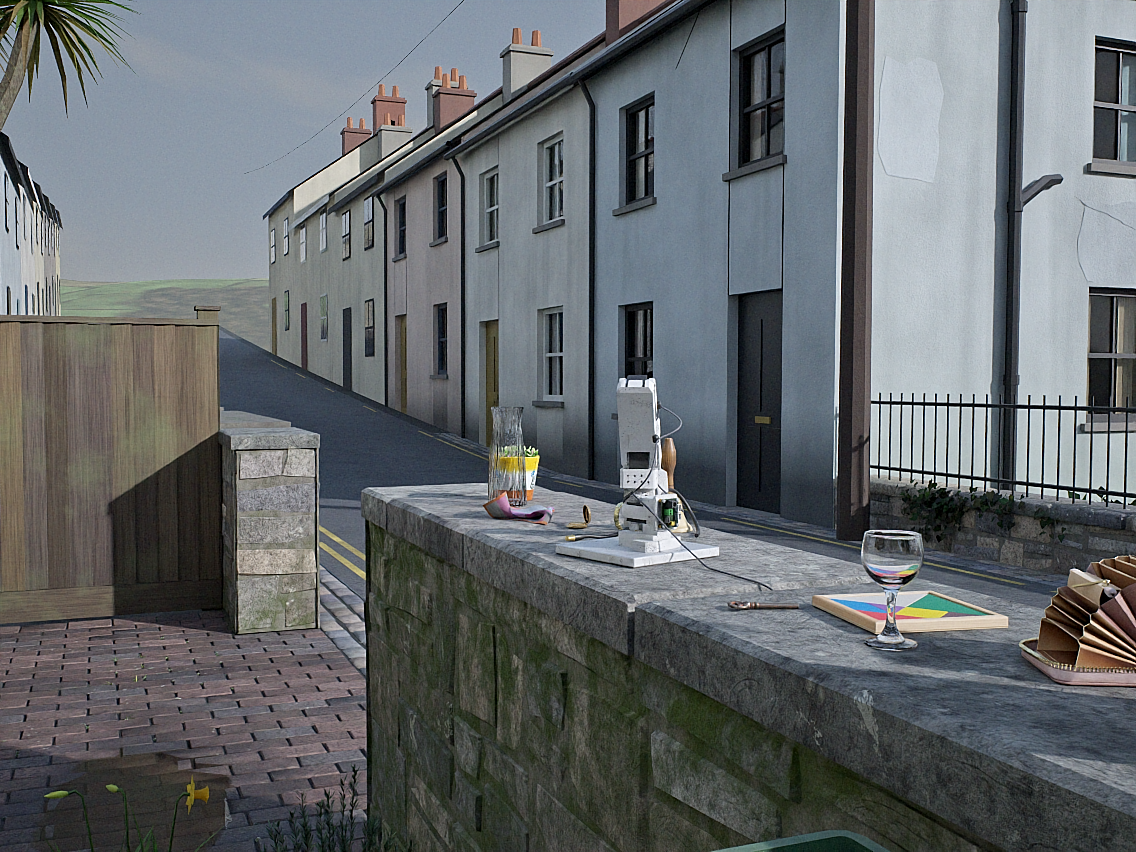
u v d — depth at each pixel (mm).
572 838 1564
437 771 2181
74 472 5607
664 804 1312
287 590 5435
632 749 1374
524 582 1667
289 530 5425
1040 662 987
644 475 1666
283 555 5418
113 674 4618
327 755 3629
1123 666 955
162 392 5747
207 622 5618
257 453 5351
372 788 2717
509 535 1860
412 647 2357
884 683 961
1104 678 947
